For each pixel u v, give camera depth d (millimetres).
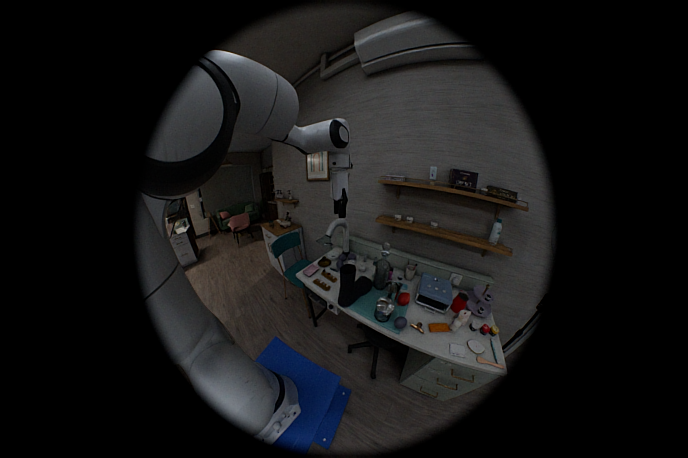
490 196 433
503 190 373
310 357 861
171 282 56
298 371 311
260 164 4354
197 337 67
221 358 93
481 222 549
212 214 3202
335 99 879
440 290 570
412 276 794
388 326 521
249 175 4129
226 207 3541
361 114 811
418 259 829
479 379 221
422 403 444
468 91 356
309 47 600
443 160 607
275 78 108
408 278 804
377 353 823
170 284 54
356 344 924
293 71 876
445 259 753
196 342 64
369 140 851
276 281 1742
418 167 716
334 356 887
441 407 368
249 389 77
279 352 364
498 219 435
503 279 484
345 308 634
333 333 1105
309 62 786
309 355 877
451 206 654
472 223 589
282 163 1614
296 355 366
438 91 463
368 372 749
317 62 800
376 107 729
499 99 259
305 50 627
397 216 822
